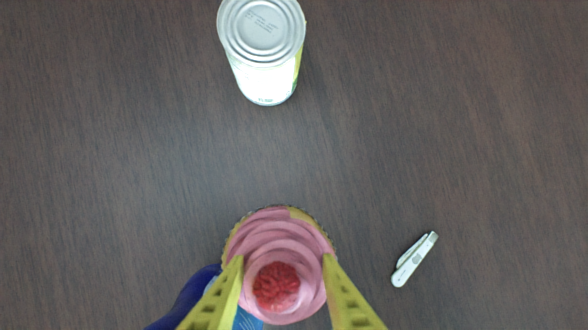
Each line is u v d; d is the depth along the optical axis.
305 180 0.318
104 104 0.304
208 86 0.316
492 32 0.355
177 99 0.312
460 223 0.332
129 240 0.296
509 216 0.338
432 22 0.348
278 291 0.100
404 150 0.332
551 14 0.365
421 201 0.329
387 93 0.336
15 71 0.298
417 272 0.322
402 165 0.330
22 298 0.282
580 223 0.346
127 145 0.303
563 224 0.344
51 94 0.299
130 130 0.304
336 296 0.094
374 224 0.322
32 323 0.281
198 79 0.315
